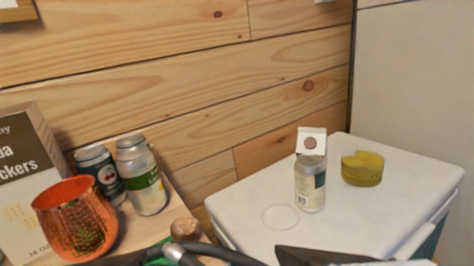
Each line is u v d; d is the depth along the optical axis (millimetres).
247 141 744
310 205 476
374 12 697
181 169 645
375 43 724
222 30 593
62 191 350
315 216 482
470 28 534
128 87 513
